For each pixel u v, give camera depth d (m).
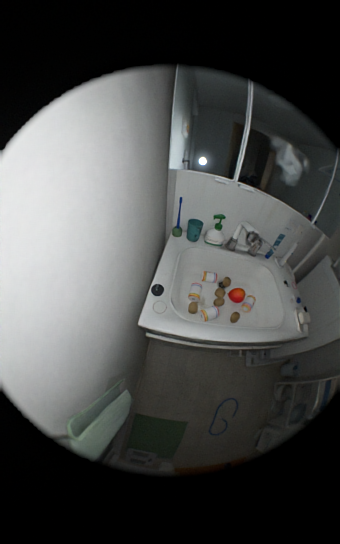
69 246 0.105
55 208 0.071
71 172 0.069
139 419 0.437
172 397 0.613
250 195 0.363
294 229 0.379
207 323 0.317
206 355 0.856
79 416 0.051
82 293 0.140
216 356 0.847
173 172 0.401
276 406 0.337
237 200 0.400
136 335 0.463
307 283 0.510
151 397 0.602
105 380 0.201
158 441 0.271
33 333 0.056
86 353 0.145
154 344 0.907
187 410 0.527
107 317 0.217
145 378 0.710
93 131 0.056
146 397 0.598
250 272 0.530
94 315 0.172
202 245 0.530
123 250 0.242
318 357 0.319
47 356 0.066
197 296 0.469
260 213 0.404
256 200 0.369
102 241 0.166
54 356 0.077
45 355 0.064
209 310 0.431
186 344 0.433
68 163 0.059
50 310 0.084
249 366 0.717
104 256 0.180
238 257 0.501
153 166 0.254
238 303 0.505
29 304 0.057
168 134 0.248
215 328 0.306
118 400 0.169
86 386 0.124
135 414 0.468
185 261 0.541
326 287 0.321
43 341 0.067
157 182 0.325
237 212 0.441
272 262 0.505
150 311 0.331
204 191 0.412
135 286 0.362
